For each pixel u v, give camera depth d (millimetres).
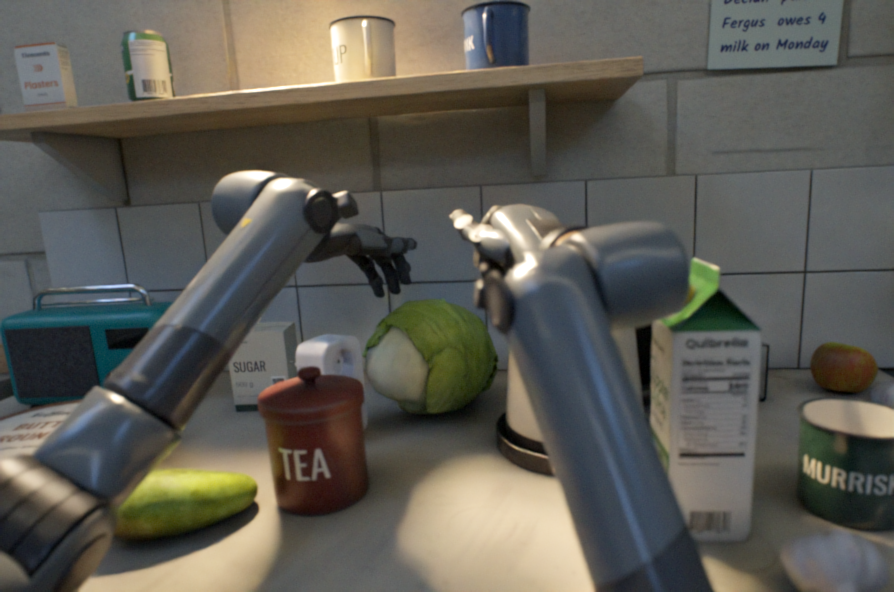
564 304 356
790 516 514
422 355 711
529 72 673
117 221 1003
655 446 339
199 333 470
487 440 703
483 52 728
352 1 876
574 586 442
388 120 907
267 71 918
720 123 837
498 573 462
